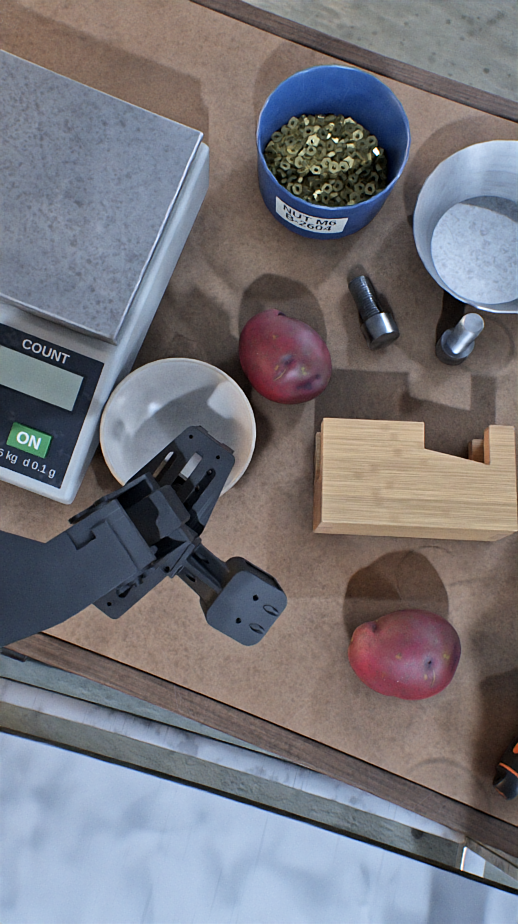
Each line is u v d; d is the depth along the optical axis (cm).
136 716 153.1
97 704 153.3
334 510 73.7
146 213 74.9
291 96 83.5
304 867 78.6
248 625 62.1
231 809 79.3
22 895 77.1
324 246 85.7
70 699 153.1
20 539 51.2
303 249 85.5
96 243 74.1
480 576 79.3
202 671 76.2
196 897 77.7
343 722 75.9
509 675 77.5
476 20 203.1
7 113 76.2
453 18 203.0
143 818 78.8
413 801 74.8
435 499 74.3
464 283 85.2
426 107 89.5
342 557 79.0
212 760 152.1
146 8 90.2
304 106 85.8
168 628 76.9
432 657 70.8
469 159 84.1
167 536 58.7
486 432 76.6
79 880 77.5
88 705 153.0
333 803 164.8
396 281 85.3
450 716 76.5
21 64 77.3
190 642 76.7
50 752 79.6
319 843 79.1
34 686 153.5
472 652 77.8
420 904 78.5
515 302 83.9
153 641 76.6
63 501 76.3
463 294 85.0
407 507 74.1
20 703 152.6
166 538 58.8
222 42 89.9
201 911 77.5
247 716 75.6
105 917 77.0
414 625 71.4
